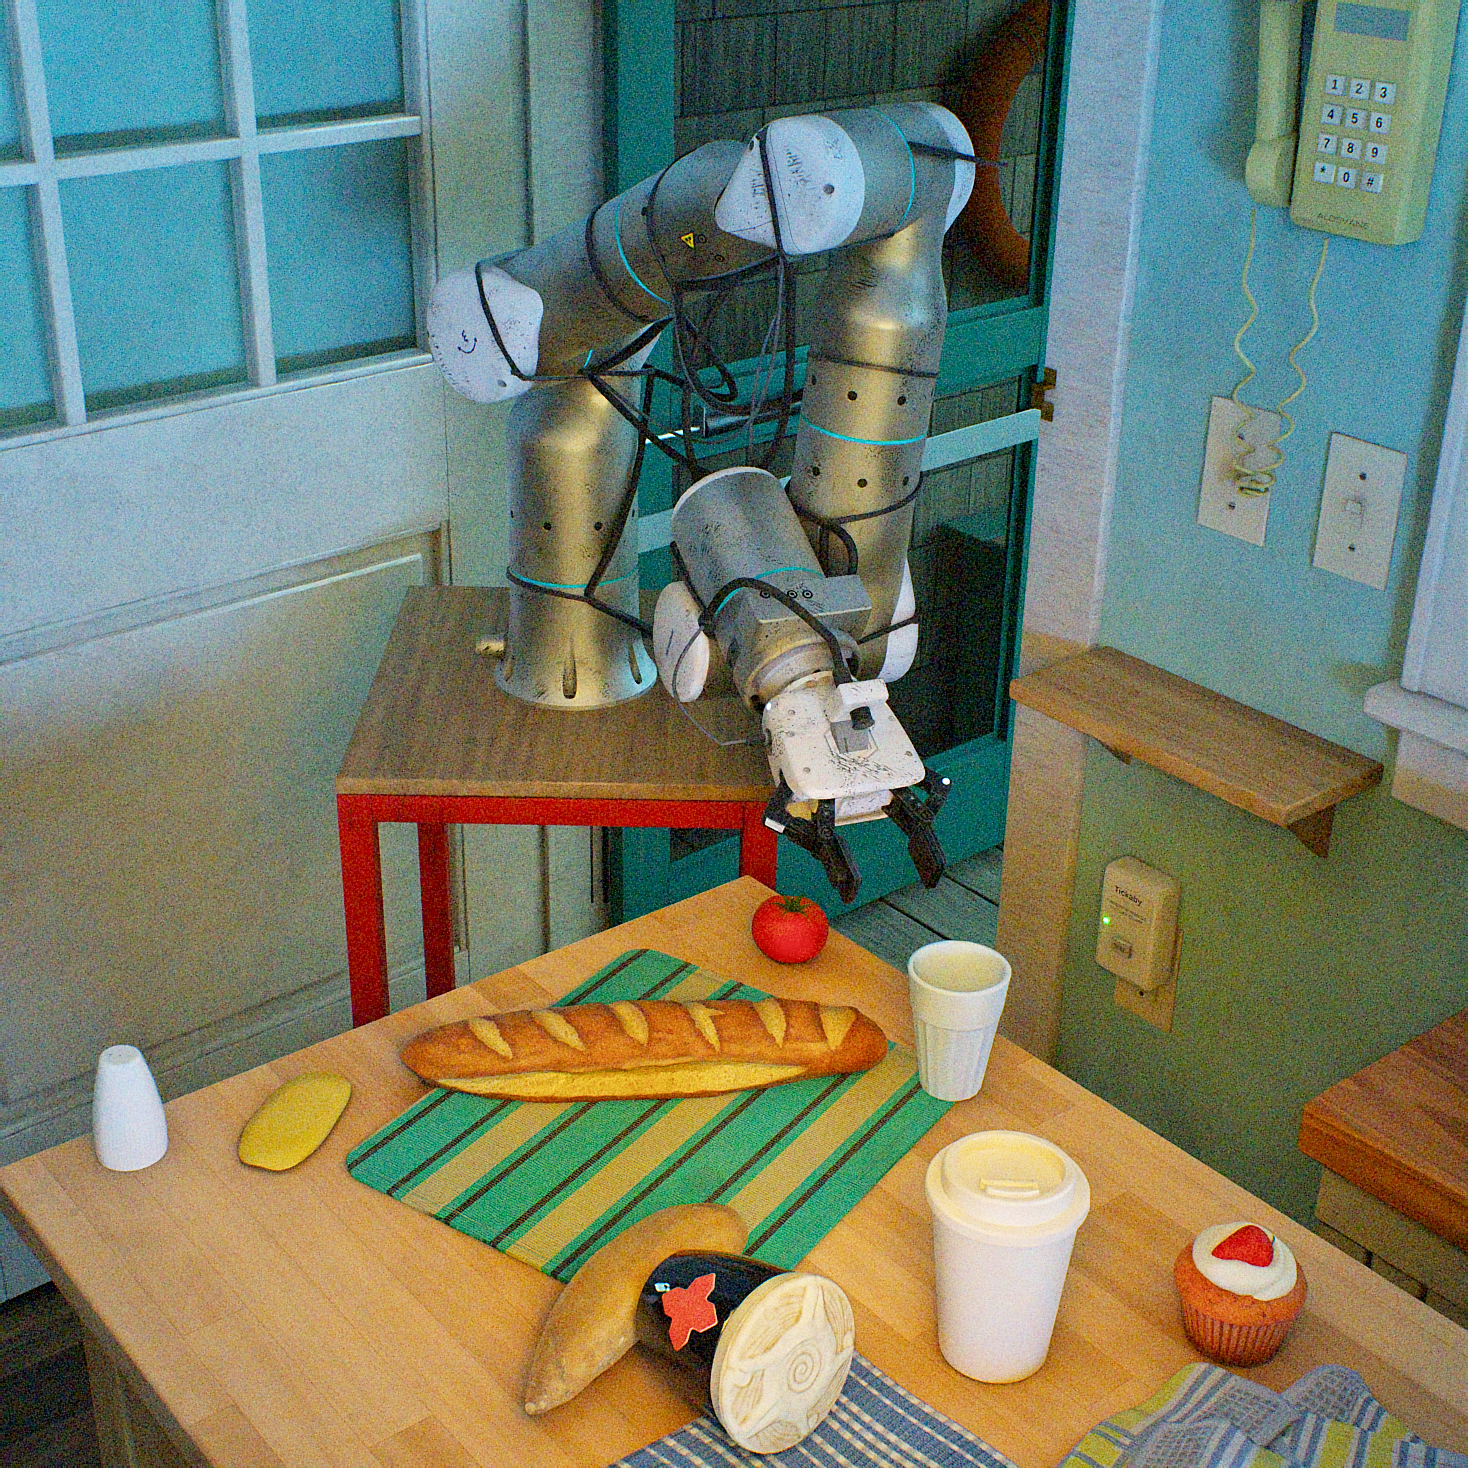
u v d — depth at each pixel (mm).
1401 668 1669
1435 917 1707
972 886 3496
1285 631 1750
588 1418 1177
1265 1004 1879
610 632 1994
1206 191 1695
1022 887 2072
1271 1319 1194
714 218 1605
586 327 1755
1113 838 1976
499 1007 1545
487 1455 1151
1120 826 1964
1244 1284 1194
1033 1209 1143
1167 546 1828
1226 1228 1226
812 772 1517
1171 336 1763
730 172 1590
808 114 1543
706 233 1618
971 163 1618
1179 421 1780
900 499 1689
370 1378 1202
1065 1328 1248
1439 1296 1388
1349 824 1751
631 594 2003
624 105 2546
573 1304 1195
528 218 2560
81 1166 1371
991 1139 1205
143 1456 1369
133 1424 1368
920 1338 1239
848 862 1485
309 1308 1254
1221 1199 1359
